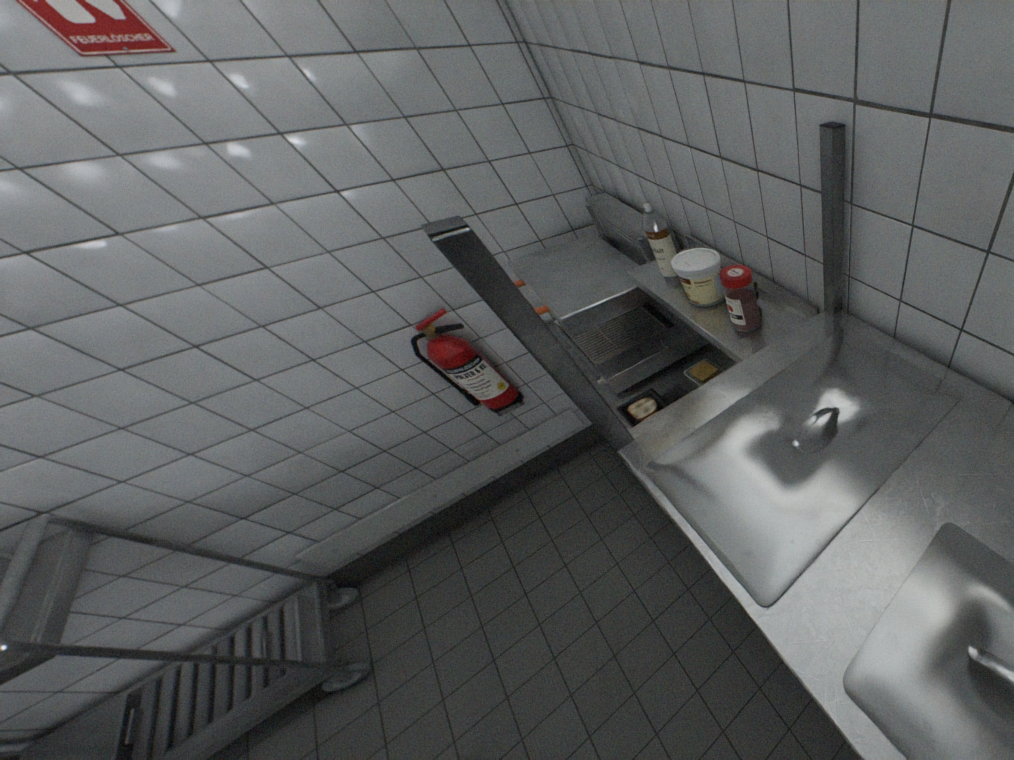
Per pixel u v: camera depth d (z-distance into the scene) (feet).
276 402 4.297
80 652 3.134
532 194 4.971
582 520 6.681
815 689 1.310
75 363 3.315
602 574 6.060
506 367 5.845
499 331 5.524
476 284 1.201
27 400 3.247
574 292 4.079
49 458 3.463
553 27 3.584
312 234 3.867
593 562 6.188
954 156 1.707
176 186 3.226
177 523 4.238
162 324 3.520
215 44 3.036
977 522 1.722
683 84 2.736
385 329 4.632
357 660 5.283
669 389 4.862
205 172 3.286
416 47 3.731
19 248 2.911
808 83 2.015
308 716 4.875
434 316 4.676
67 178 2.902
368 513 5.534
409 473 5.647
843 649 1.391
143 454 3.827
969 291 2.055
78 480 3.634
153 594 4.391
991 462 1.942
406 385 5.068
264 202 3.571
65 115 2.788
